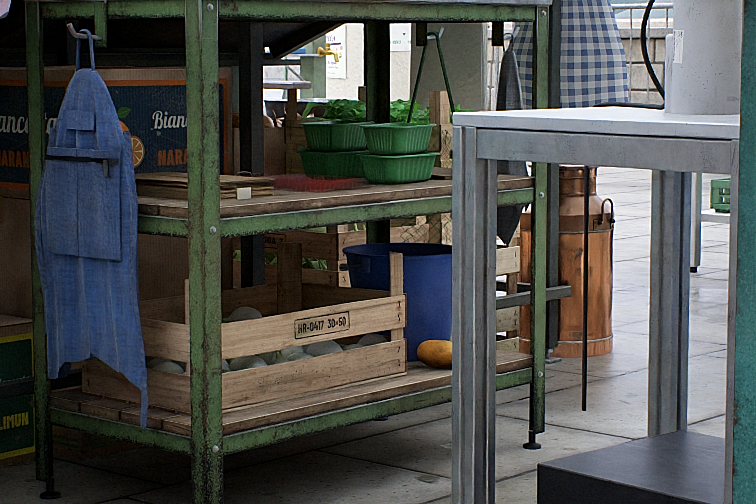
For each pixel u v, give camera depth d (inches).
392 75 421.71
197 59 105.58
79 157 110.14
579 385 158.43
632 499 82.73
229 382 112.82
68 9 113.35
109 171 108.56
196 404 108.28
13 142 132.01
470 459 86.63
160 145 133.33
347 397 117.83
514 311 167.89
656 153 76.80
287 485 122.75
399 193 120.16
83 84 110.23
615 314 199.78
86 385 118.43
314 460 130.08
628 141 77.89
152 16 108.11
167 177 116.46
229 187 112.41
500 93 135.32
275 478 124.72
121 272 109.23
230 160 139.10
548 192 167.84
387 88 141.37
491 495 87.56
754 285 53.98
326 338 119.12
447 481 123.81
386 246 137.11
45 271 114.43
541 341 132.86
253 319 114.00
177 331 111.90
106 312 110.50
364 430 140.12
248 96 137.82
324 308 118.75
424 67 180.50
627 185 380.07
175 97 134.12
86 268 110.94
